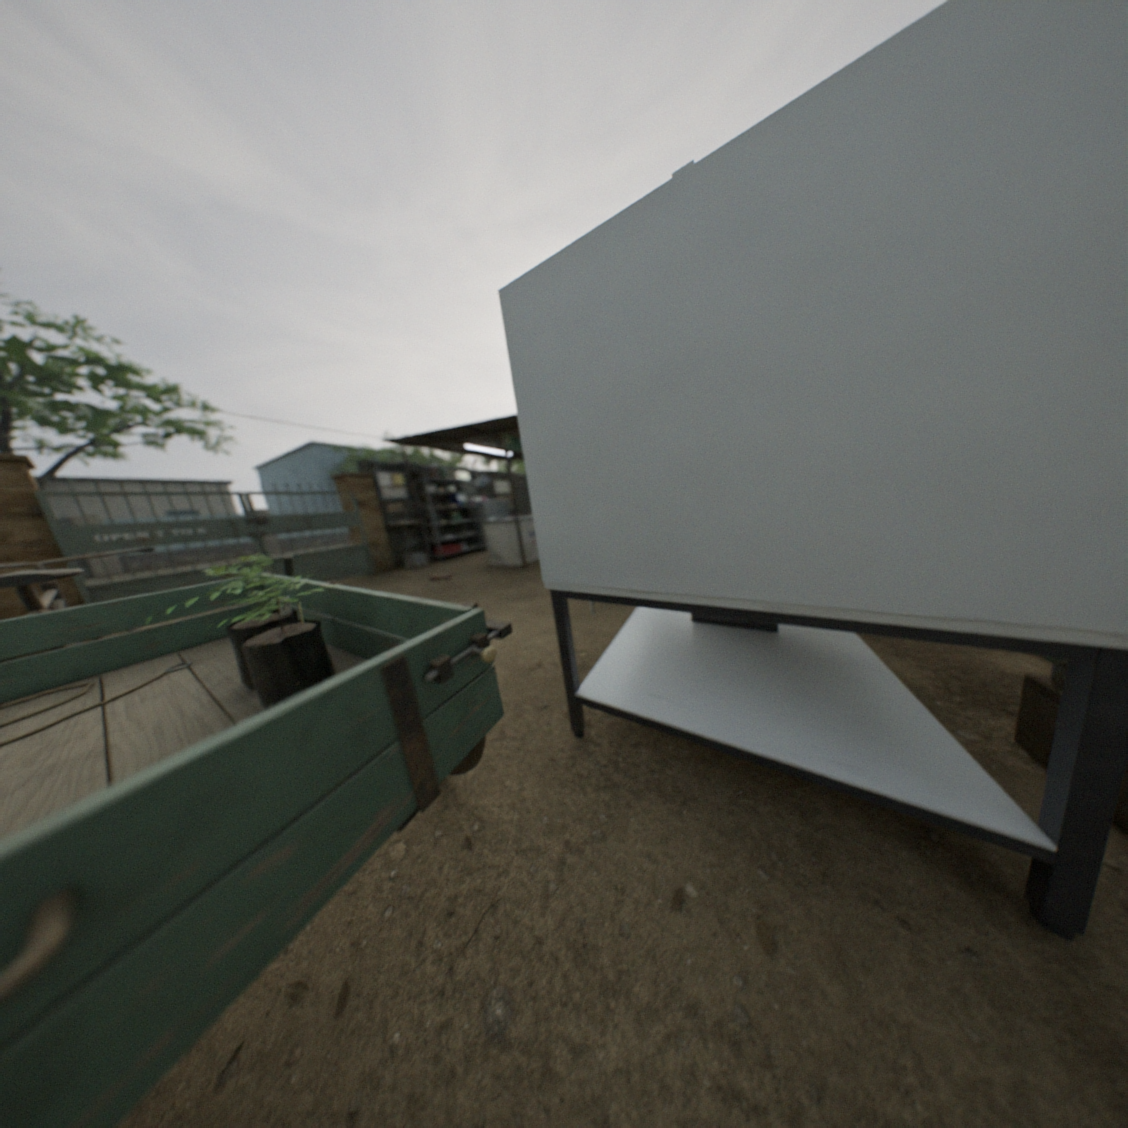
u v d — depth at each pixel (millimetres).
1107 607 375
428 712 377
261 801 239
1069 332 347
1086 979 434
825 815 677
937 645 1303
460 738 421
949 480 420
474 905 571
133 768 442
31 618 694
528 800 768
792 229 446
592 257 601
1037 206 340
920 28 354
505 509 6060
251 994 485
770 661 1003
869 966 462
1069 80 315
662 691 895
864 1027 410
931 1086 366
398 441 4250
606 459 682
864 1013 421
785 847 622
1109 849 577
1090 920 489
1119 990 422
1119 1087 357
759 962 475
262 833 238
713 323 521
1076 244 333
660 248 538
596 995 455
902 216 391
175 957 199
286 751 253
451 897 585
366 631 685
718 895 557
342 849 287
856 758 628
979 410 393
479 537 5747
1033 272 350
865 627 516
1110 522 360
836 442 472
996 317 370
